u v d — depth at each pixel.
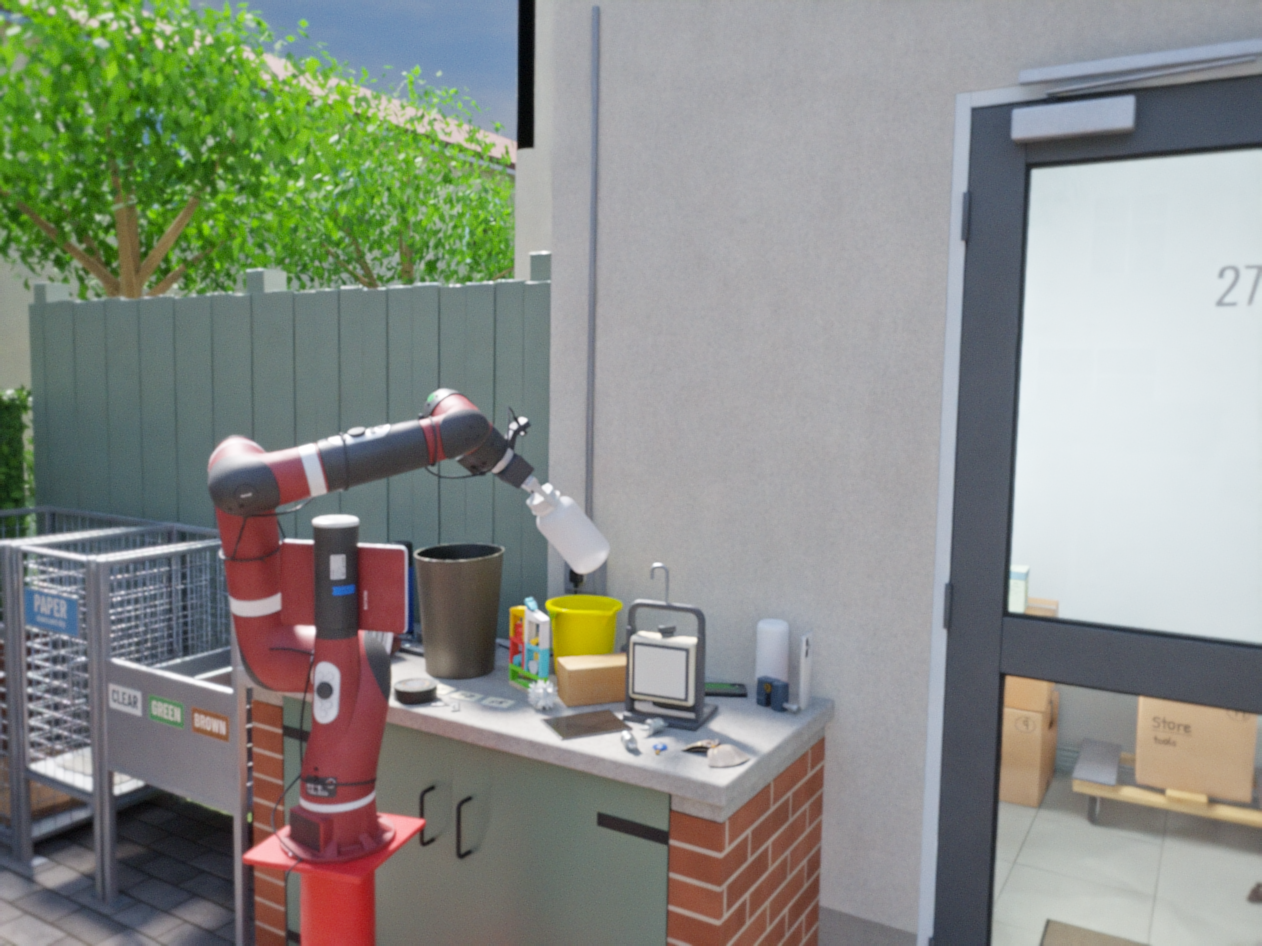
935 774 2.202
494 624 2.453
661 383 2.485
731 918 1.911
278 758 2.467
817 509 2.298
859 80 2.185
